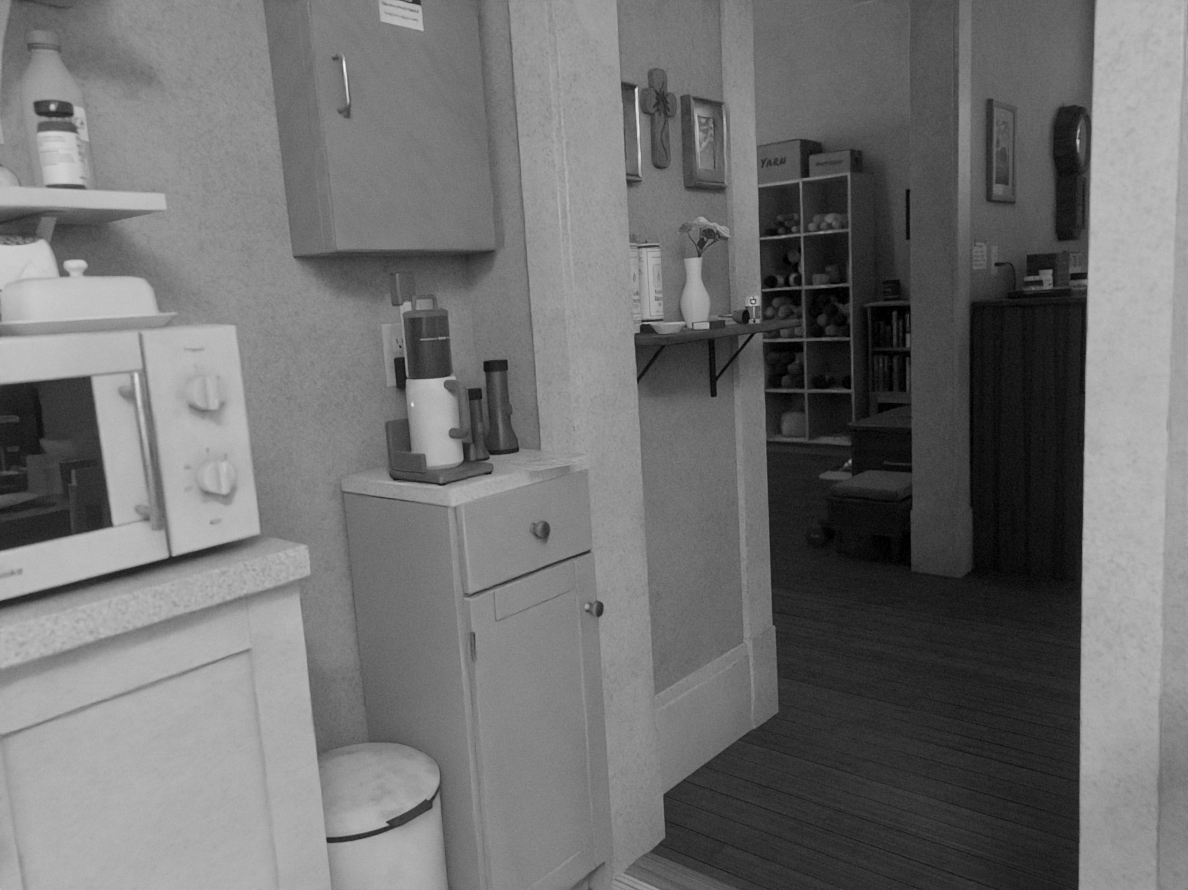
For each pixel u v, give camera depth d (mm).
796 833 2049
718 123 2256
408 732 1672
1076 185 4389
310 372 1648
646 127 2083
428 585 1569
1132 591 1199
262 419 1583
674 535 2249
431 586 1564
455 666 1557
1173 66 1086
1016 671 2803
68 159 1161
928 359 3621
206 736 1108
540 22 1663
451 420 1569
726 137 2312
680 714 2273
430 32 1651
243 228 1540
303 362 1636
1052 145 4357
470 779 1578
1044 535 3597
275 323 1592
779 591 3653
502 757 1601
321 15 1488
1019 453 3607
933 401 3634
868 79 6214
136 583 1030
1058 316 3445
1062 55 4389
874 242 6324
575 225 1730
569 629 1724
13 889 955
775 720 2580
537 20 1667
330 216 1522
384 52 1580
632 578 1918
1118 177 1137
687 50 2183
